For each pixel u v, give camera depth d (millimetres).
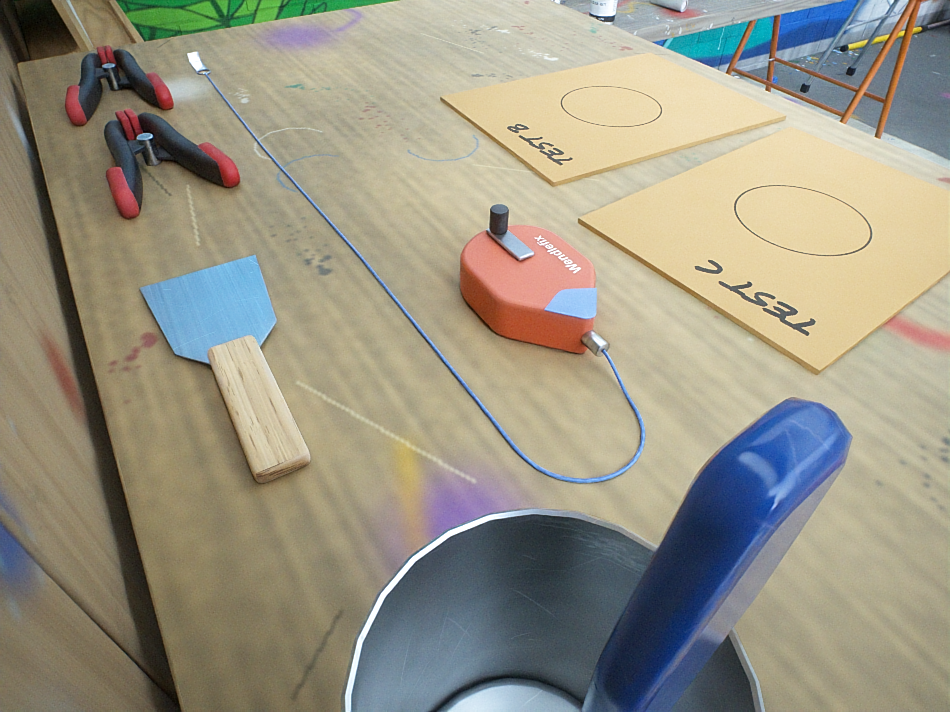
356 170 528
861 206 490
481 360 366
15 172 452
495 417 335
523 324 366
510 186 512
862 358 372
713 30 2877
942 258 441
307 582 267
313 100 632
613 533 155
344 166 533
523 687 235
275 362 363
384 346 373
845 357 372
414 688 192
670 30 1587
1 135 457
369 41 762
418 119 602
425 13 846
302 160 540
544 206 490
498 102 624
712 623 59
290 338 377
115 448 318
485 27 806
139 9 1674
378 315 394
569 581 178
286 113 609
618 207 483
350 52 733
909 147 2585
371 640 139
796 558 278
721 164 537
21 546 185
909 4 2034
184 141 516
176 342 366
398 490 301
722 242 451
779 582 270
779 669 244
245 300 395
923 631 255
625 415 337
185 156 510
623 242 449
